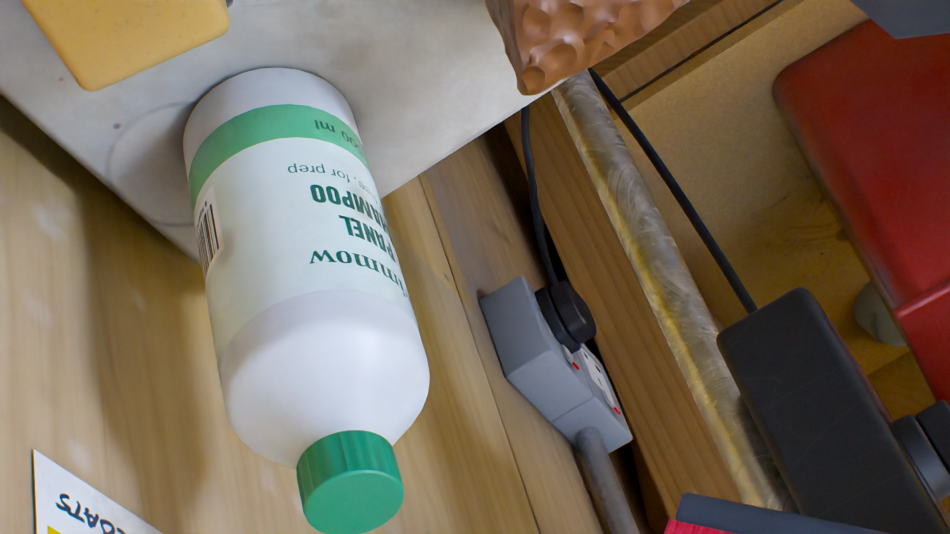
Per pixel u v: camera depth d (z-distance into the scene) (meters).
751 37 1.560
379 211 0.567
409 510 0.789
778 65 1.595
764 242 1.777
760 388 0.699
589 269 1.429
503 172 1.634
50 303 0.566
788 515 0.087
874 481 0.642
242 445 0.649
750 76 1.596
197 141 0.591
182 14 0.540
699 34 1.564
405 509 0.785
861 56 1.549
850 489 0.646
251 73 0.598
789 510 0.705
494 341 1.156
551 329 1.159
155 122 0.608
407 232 1.111
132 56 0.547
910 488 0.632
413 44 0.613
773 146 1.674
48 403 0.525
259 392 0.499
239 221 0.541
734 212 1.730
